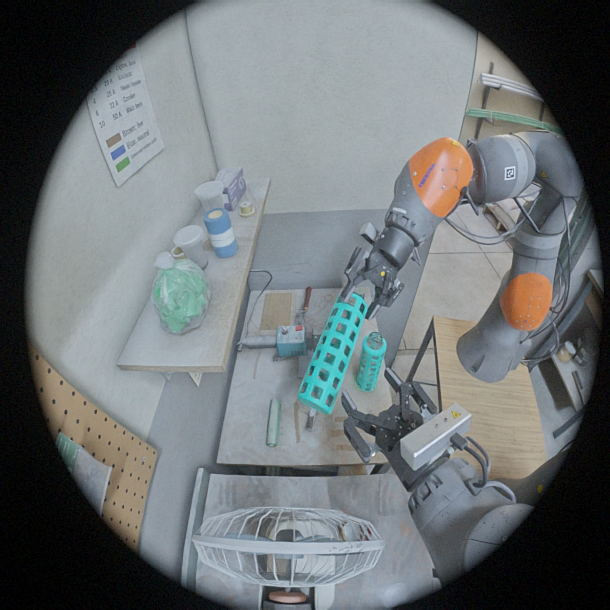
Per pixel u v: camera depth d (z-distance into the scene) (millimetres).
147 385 488
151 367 405
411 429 359
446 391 980
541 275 674
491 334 912
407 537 561
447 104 739
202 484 618
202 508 603
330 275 1217
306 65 682
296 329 858
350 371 933
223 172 740
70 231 317
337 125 794
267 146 836
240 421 831
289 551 258
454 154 454
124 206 433
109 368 390
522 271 707
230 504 626
